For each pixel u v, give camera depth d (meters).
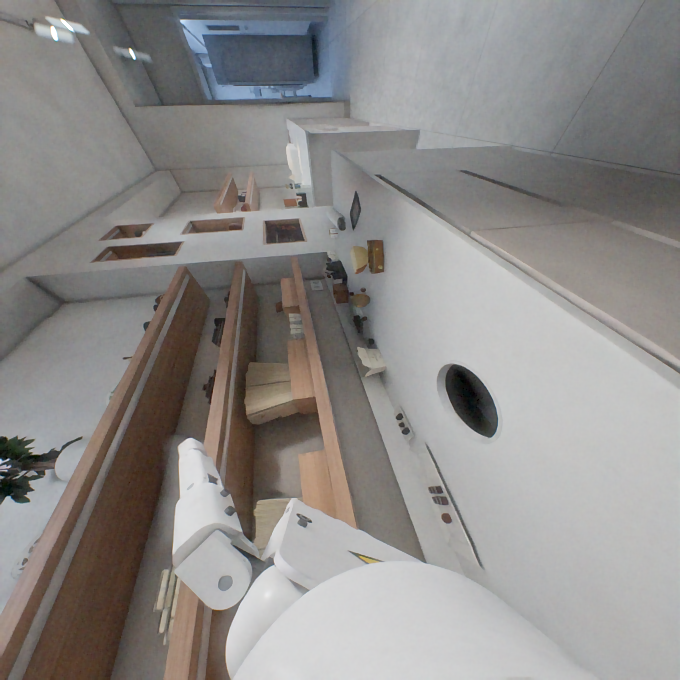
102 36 2.788
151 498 0.794
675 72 0.715
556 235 0.435
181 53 3.624
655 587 0.234
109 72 2.901
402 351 0.783
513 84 1.177
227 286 1.783
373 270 0.796
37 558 0.499
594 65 0.883
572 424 0.281
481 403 0.624
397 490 0.829
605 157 0.906
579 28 0.901
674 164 0.753
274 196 3.832
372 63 2.537
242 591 0.069
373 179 0.717
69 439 0.974
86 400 1.102
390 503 0.802
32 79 2.032
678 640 0.225
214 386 0.795
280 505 0.644
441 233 0.449
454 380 0.858
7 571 0.699
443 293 0.484
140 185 3.109
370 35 2.453
